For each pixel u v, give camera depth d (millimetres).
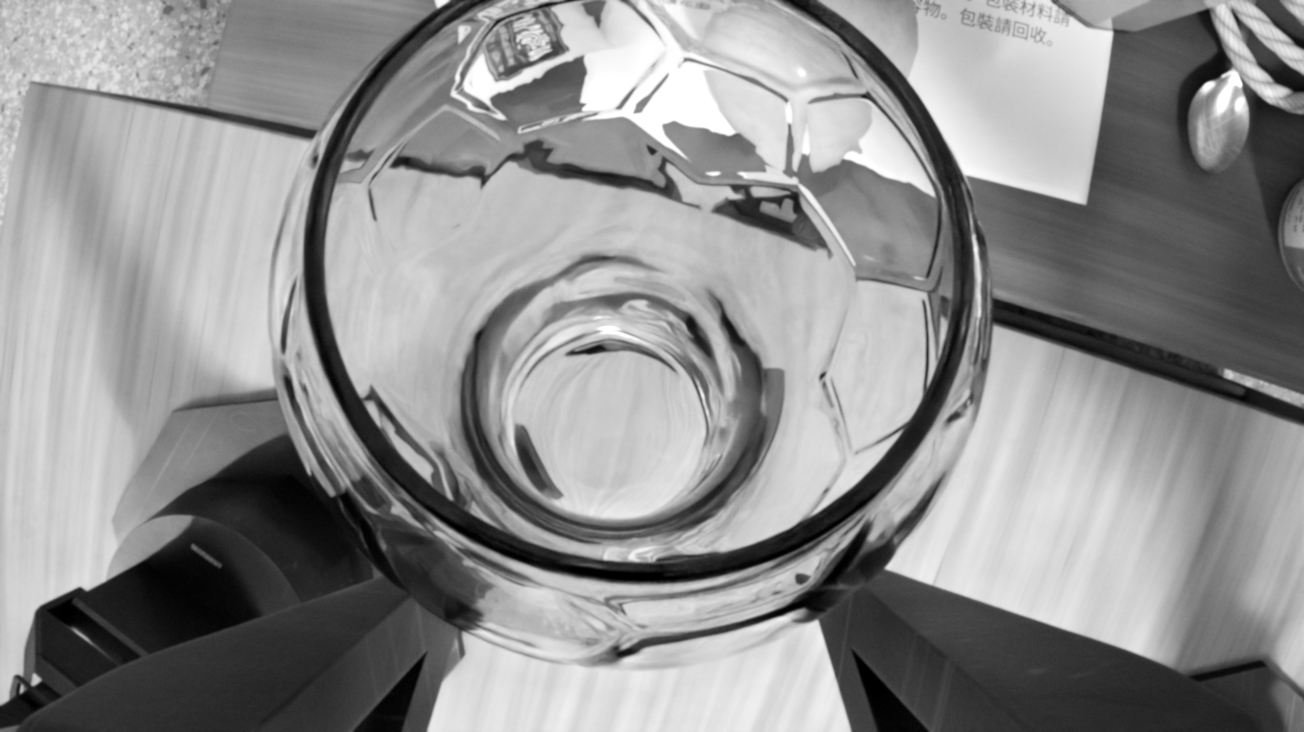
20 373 539
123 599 409
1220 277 368
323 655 96
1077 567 455
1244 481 434
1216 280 369
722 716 494
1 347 540
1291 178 356
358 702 101
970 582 465
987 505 459
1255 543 437
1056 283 381
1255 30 336
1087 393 444
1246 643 444
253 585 436
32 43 1229
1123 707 75
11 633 570
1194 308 372
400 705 119
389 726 116
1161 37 359
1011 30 370
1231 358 372
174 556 442
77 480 541
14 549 559
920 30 376
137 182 509
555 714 509
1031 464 452
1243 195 362
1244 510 436
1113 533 450
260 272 503
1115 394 441
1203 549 442
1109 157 370
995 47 372
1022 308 1069
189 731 74
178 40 1189
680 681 495
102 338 525
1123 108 367
